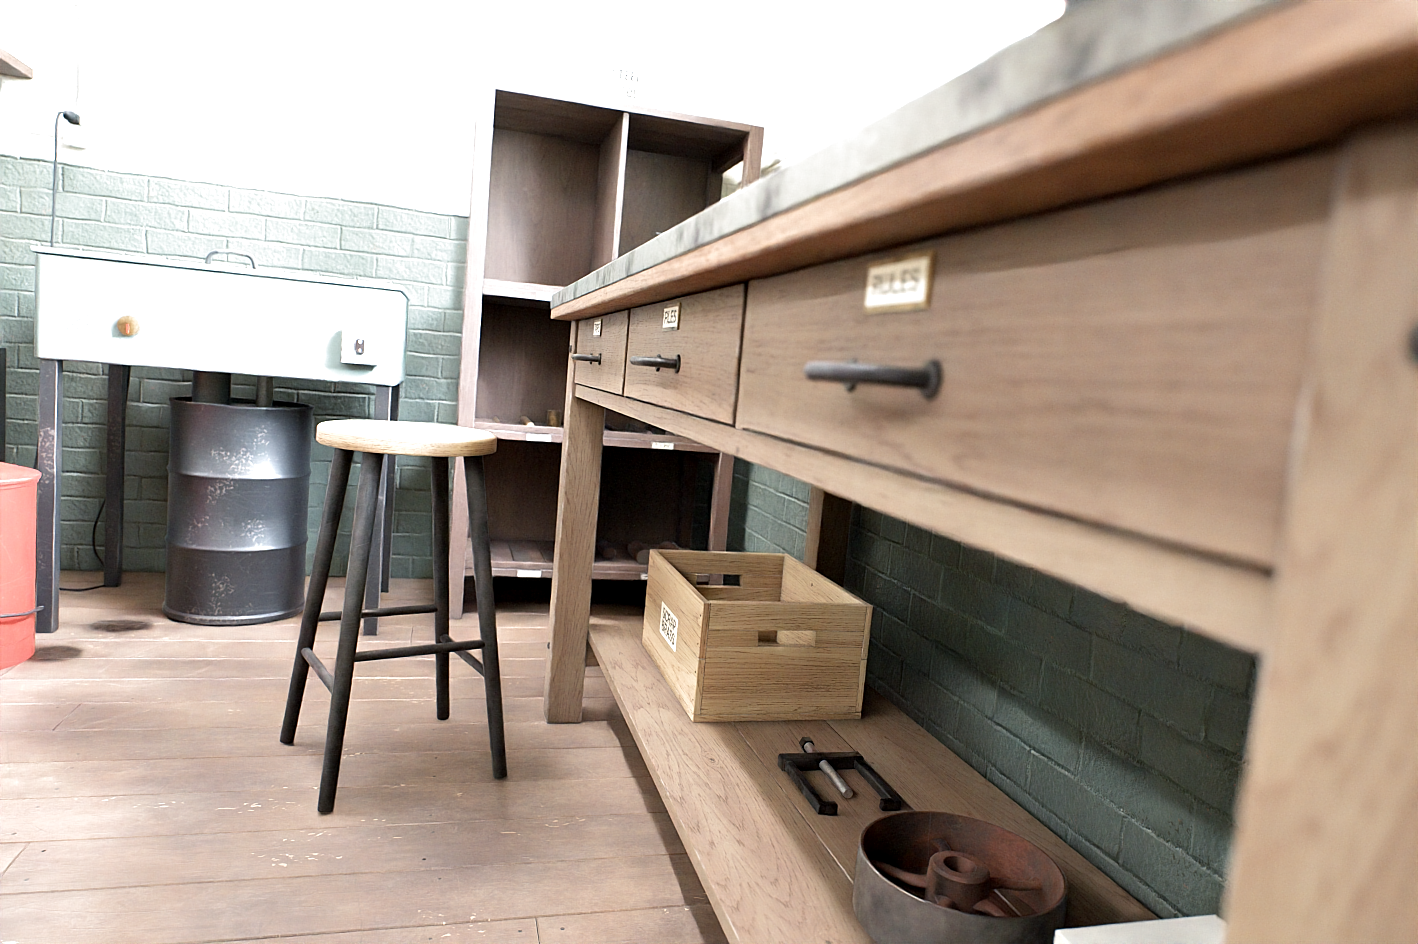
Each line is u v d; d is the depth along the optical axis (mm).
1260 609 285
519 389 3046
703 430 916
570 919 1272
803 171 546
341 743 1500
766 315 739
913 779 1354
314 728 1817
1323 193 268
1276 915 262
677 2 3059
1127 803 1247
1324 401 257
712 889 1023
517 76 2954
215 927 1186
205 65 2717
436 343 2989
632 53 2769
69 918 1178
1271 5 233
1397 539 235
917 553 1835
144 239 2731
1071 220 377
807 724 1533
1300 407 271
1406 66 210
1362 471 245
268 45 2755
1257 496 283
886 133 441
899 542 1910
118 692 1907
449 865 1377
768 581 1936
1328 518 254
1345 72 217
